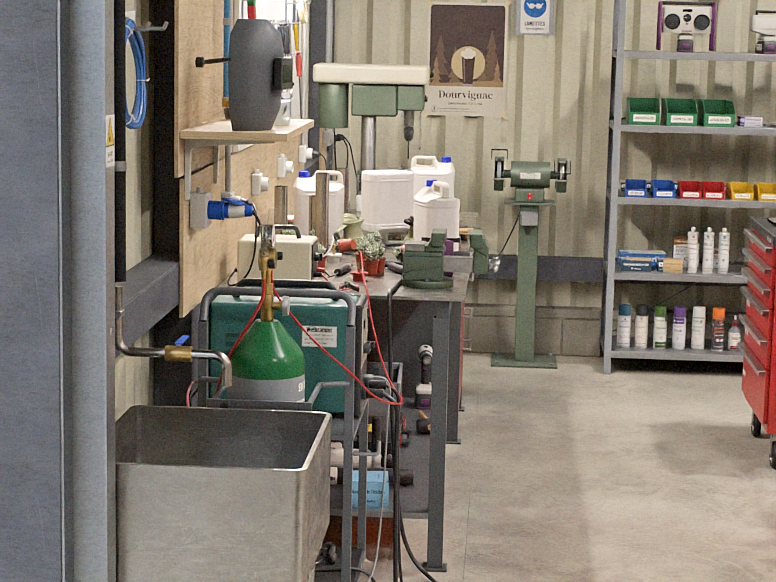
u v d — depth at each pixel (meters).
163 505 3.698
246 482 3.677
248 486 3.679
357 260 5.922
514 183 8.735
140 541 3.715
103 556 3.704
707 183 8.669
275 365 4.451
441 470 5.477
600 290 9.159
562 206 9.103
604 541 5.878
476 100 9.046
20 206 3.515
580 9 8.936
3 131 3.493
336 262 6.059
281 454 4.230
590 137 9.074
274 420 4.217
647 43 8.939
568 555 5.716
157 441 4.246
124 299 4.230
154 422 4.239
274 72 4.760
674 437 7.373
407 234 6.561
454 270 5.561
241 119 4.767
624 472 6.783
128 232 4.780
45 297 3.541
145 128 4.938
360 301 4.944
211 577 3.716
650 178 9.048
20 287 3.541
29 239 3.524
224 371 3.869
